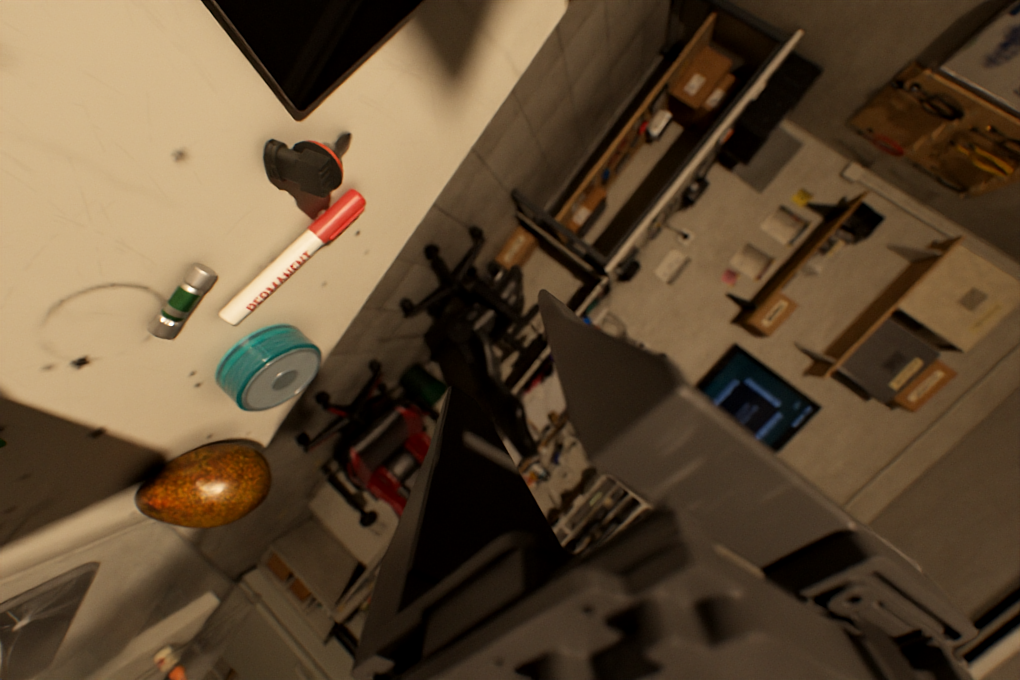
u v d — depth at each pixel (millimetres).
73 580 353
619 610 58
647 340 2885
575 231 2652
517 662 65
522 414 1938
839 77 2105
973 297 2239
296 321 374
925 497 2382
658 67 2801
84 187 190
